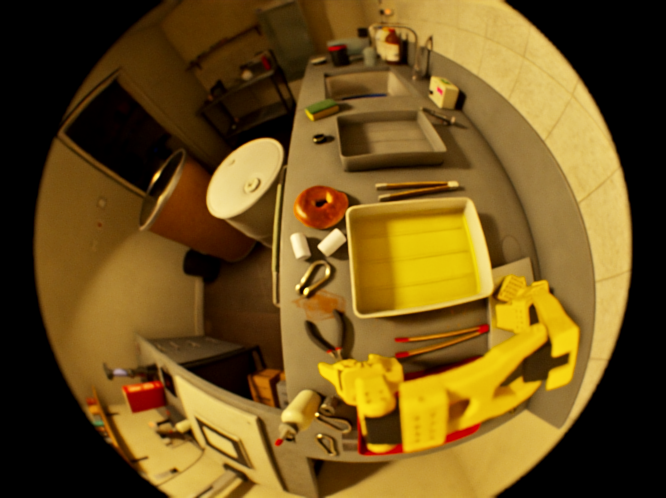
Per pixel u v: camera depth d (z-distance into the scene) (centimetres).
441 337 23.1
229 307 131.2
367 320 26.8
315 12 55.7
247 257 140.9
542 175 15.2
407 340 23.1
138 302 68.9
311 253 32.3
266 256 137.0
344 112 43.6
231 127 167.9
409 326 25.0
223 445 24.8
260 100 164.9
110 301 43.3
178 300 110.2
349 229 27.0
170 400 36.4
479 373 6.2
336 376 16.5
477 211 27.4
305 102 50.6
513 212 25.0
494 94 18.6
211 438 26.0
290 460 24.2
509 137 21.6
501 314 16.9
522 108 13.1
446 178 30.9
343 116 36.6
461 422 5.0
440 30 17.5
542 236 18.6
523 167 20.6
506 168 27.0
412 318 25.3
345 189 34.8
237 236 121.1
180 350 69.8
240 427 28.9
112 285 48.0
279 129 189.7
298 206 32.3
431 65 36.7
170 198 62.2
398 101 41.6
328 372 18.0
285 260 33.0
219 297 136.3
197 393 34.5
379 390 9.0
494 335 19.1
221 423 29.7
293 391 25.0
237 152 76.6
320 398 23.2
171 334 92.3
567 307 9.2
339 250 31.3
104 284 40.8
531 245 21.8
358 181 34.7
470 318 22.6
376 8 34.1
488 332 20.4
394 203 26.7
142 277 77.3
